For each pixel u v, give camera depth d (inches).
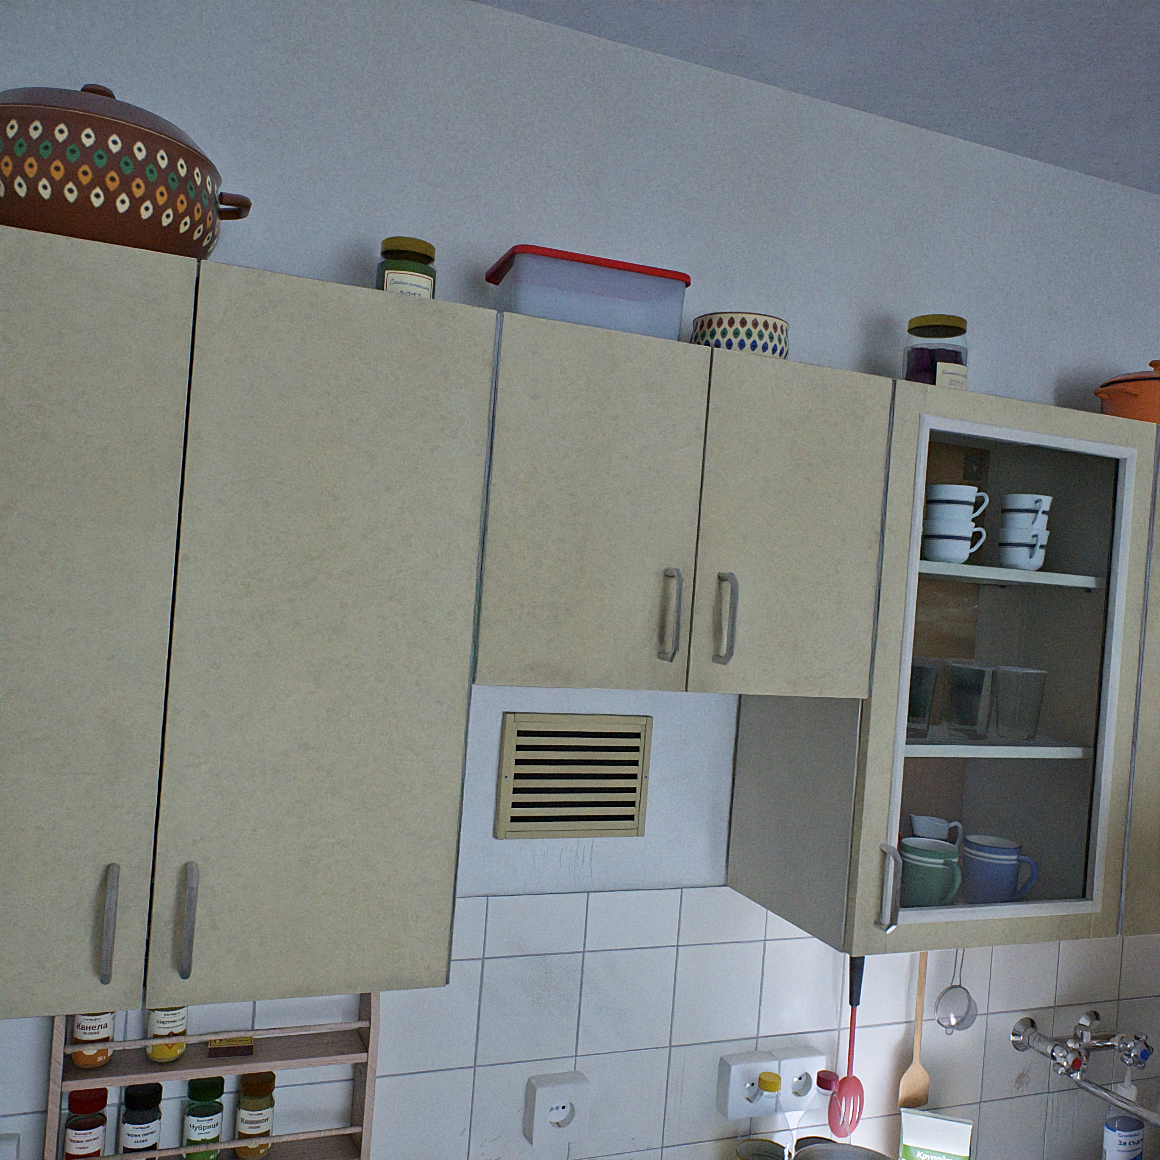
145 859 40.43
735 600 47.91
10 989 38.87
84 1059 49.30
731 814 64.36
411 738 44.09
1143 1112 67.40
